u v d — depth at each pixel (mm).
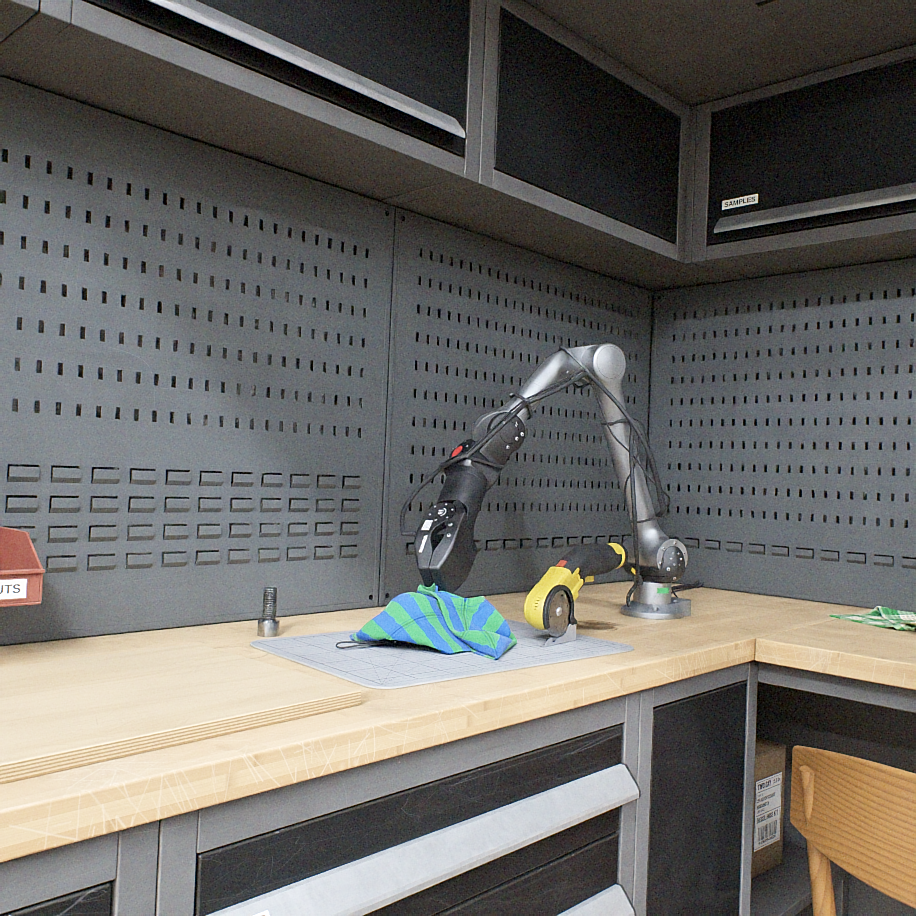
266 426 1449
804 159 1695
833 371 1832
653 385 2124
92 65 1044
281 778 743
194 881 700
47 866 618
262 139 1258
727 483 1983
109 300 1176
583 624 1430
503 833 937
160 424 1231
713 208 1822
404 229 1553
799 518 1948
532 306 1809
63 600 1139
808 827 1217
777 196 1728
